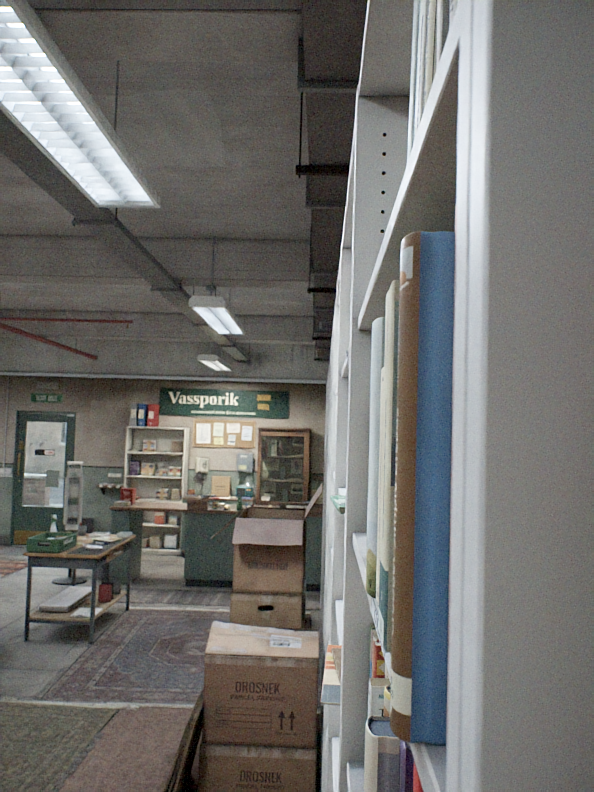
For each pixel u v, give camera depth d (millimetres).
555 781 158
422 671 302
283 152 3478
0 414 10373
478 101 176
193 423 10230
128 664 5225
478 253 171
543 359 163
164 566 9056
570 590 160
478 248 171
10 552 9701
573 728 158
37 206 4446
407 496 306
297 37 1931
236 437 10198
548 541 161
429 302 310
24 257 5113
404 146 980
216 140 3359
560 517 161
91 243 5098
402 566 306
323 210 3025
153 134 3312
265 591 3780
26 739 3921
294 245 5036
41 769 3583
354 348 967
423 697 301
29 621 5739
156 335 8291
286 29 1895
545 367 163
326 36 1705
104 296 7400
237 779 3043
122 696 4595
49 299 7670
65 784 3439
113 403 10312
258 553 3791
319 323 6010
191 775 3568
